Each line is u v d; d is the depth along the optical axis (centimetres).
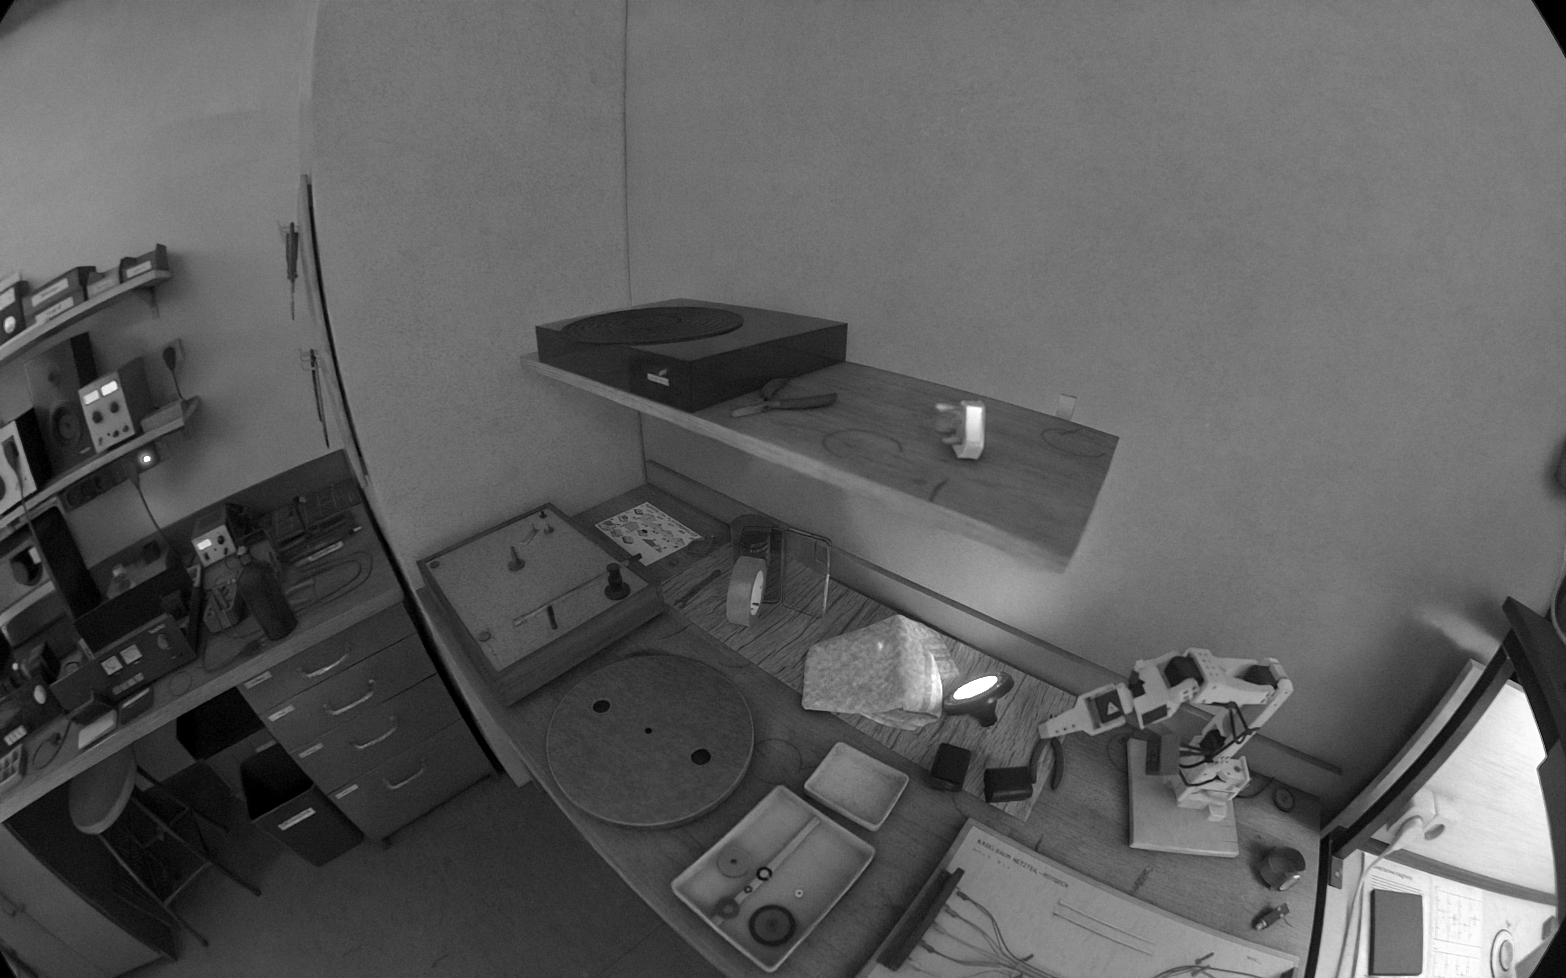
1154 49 35.8
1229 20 27.6
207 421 91.4
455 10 57.1
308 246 60.8
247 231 84.8
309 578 90.2
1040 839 51.5
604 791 57.1
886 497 45.0
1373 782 33.1
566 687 74.1
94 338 53.9
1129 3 34.5
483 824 117.7
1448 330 22.7
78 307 40.0
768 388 63.9
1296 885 33.4
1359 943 19.7
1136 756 58.7
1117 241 49.7
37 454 37.0
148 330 68.7
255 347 98.4
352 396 73.1
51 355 36.9
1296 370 39.6
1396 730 34.1
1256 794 48.1
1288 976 21.6
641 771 60.3
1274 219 35.5
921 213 64.9
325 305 69.6
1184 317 47.5
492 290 87.7
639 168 96.7
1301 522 43.5
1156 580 60.0
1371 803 32.3
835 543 99.1
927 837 53.8
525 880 105.2
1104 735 64.3
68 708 31.6
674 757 62.6
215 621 68.5
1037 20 42.8
